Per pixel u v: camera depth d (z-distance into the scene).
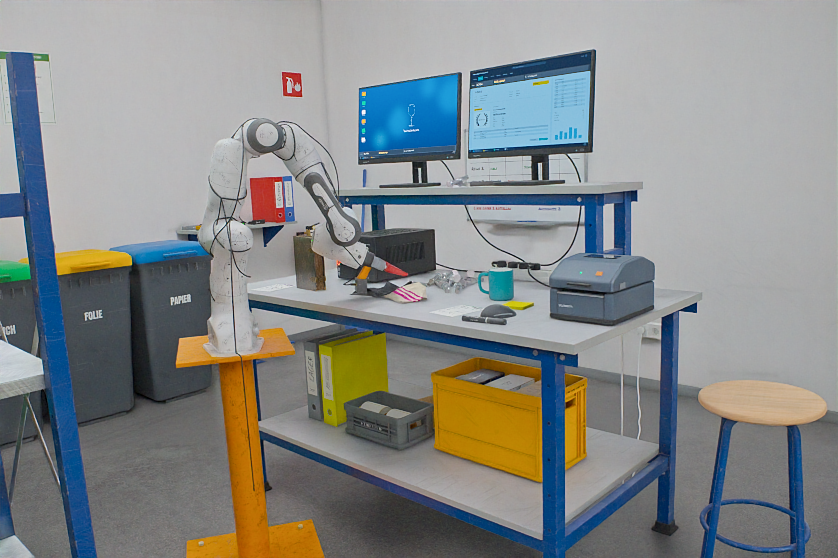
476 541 2.381
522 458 2.167
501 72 2.445
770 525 2.369
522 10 4.099
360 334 2.853
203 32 4.625
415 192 2.633
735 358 3.533
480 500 2.049
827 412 3.248
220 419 3.706
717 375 3.611
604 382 4.050
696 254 3.598
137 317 3.916
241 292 2.111
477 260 4.618
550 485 1.797
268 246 5.148
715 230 3.511
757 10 3.213
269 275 5.174
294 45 5.172
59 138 4.009
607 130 3.842
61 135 4.016
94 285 3.587
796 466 1.773
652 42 3.590
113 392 3.748
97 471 3.077
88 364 3.625
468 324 1.926
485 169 4.448
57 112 3.988
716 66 3.385
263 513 2.237
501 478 2.189
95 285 3.591
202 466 3.101
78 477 1.229
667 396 2.298
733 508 2.505
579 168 3.984
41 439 1.400
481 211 4.519
